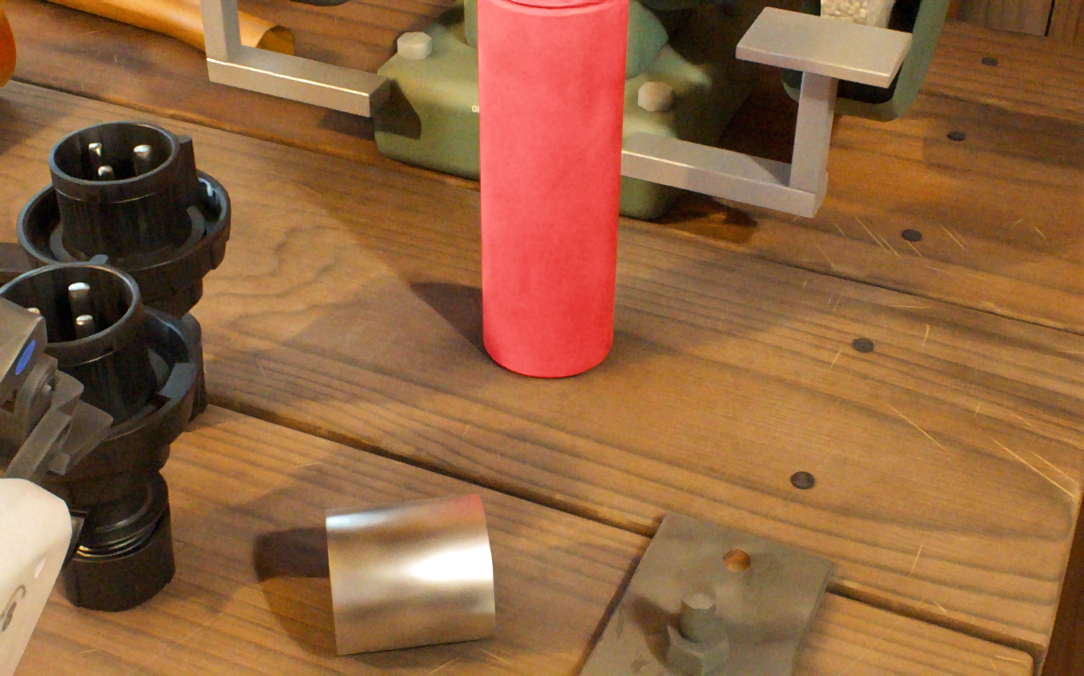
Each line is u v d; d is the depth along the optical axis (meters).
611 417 0.600
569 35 0.532
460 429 0.593
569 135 0.554
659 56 0.737
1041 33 0.971
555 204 0.570
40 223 0.559
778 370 0.625
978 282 0.677
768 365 0.627
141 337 0.470
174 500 0.559
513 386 0.614
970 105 0.807
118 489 0.481
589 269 0.592
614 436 0.591
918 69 0.695
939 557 0.540
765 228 0.710
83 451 0.365
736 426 0.596
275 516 0.553
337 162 0.753
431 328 0.645
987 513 0.559
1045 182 0.745
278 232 0.702
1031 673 0.502
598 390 0.613
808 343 0.639
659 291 0.668
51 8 0.888
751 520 0.554
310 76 0.716
